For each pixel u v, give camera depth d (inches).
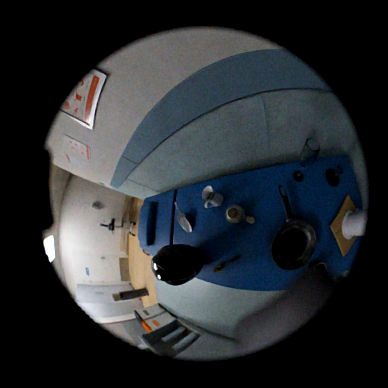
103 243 69.66
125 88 5.39
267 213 14.15
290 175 13.08
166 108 9.96
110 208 89.27
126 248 95.01
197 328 21.48
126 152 17.69
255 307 18.78
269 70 3.20
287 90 4.85
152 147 17.51
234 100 9.19
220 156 21.69
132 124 11.97
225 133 15.34
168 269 10.35
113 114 8.57
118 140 14.55
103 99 5.00
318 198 8.86
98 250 60.43
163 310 36.53
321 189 8.66
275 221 12.95
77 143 9.26
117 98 6.27
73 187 45.15
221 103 9.40
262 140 15.37
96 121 7.91
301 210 10.61
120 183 34.93
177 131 15.14
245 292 24.91
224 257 15.77
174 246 13.91
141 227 31.47
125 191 48.35
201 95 8.43
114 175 27.67
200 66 4.84
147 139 15.25
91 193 67.94
